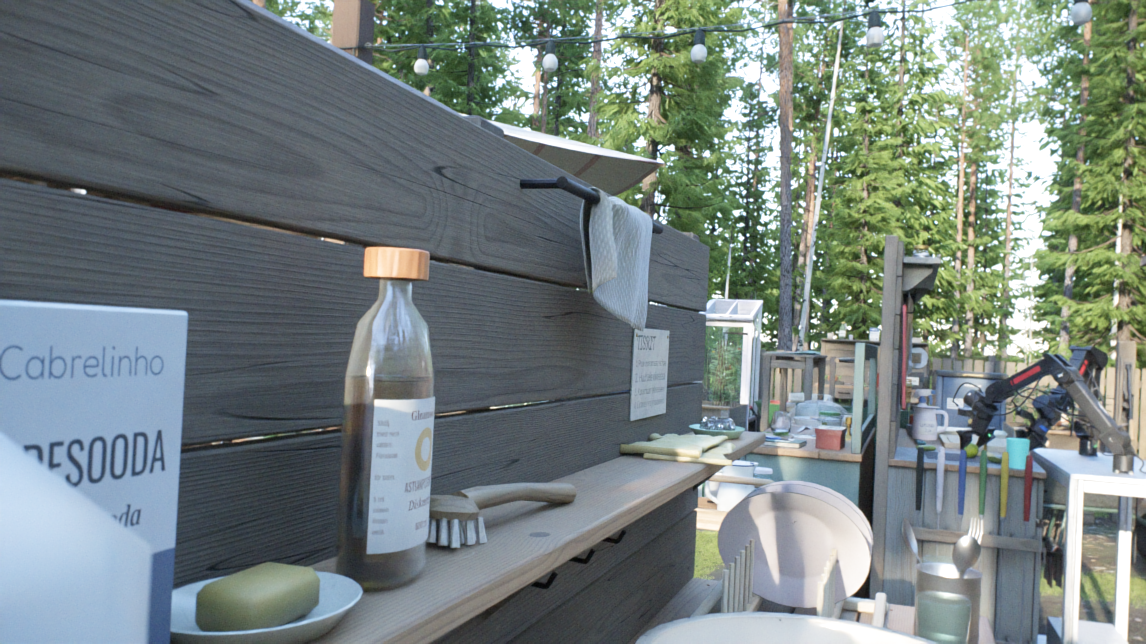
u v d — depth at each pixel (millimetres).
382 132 696
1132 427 7218
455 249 814
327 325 641
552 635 1079
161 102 493
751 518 1479
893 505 3423
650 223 1187
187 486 523
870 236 19248
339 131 645
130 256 478
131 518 379
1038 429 3512
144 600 161
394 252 586
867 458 4143
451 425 820
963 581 1386
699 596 1664
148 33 483
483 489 751
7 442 153
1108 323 18332
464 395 842
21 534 134
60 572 134
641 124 17508
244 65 552
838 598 1489
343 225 654
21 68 416
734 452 1451
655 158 18385
